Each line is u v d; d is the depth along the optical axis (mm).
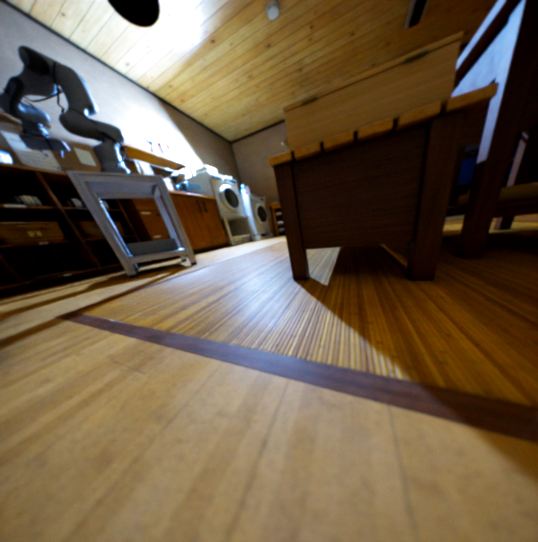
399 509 102
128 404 194
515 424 132
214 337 303
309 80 2180
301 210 461
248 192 2912
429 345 221
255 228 2987
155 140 2078
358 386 179
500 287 340
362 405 161
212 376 217
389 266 567
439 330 244
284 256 1038
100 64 1630
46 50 1339
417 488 109
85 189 829
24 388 241
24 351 340
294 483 118
